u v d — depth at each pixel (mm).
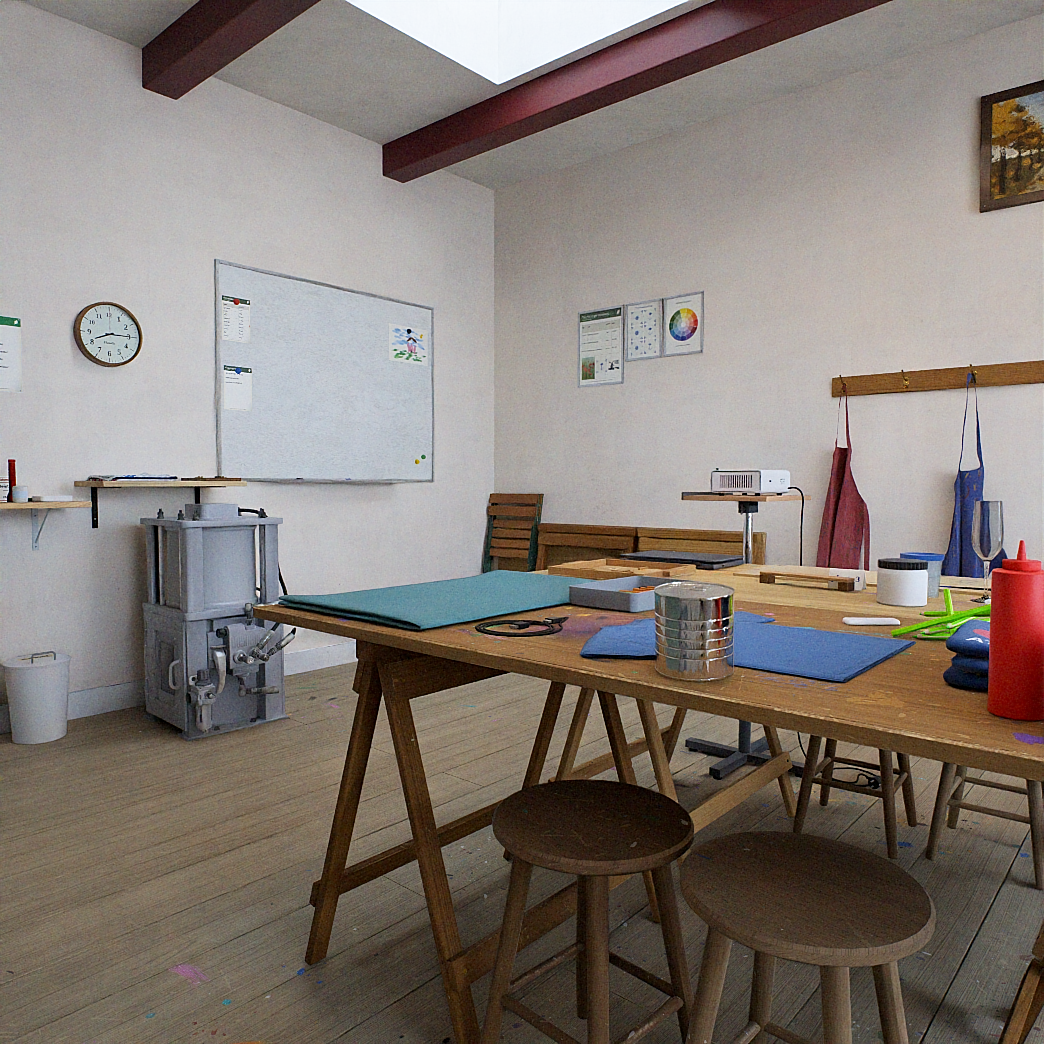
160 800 2458
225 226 3756
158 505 3560
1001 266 3278
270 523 3250
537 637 1294
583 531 4644
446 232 4835
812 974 1584
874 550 3657
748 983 1556
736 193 4042
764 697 929
